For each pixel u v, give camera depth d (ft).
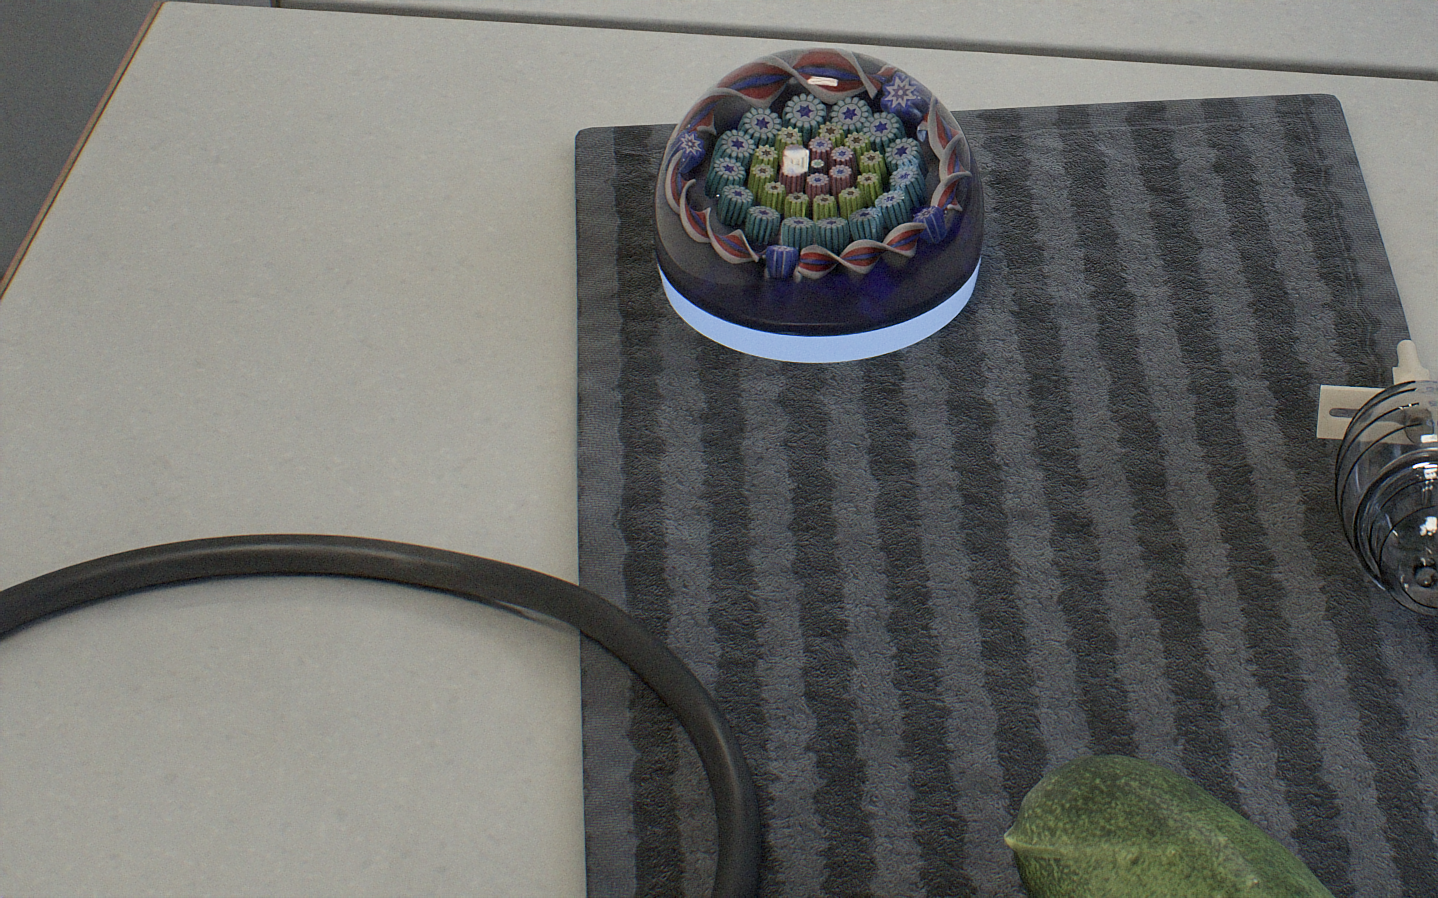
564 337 2.696
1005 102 2.985
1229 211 2.835
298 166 2.878
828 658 2.382
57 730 2.309
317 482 2.541
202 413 2.603
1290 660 2.391
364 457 2.567
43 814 2.242
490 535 2.499
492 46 3.038
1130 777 2.112
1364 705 2.355
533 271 2.766
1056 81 3.013
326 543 2.444
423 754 2.308
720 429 2.586
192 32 3.046
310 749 2.307
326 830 2.244
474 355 2.674
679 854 2.221
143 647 2.384
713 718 2.289
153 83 2.977
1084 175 2.872
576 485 2.549
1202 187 2.862
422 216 2.824
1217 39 3.075
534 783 2.290
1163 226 2.815
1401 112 2.986
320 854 2.225
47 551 2.463
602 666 2.367
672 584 2.440
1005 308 2.719
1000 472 2.553
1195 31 3.085
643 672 2.340
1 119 6.483
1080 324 2.705
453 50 3.031
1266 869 2.037
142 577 2.422
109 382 2.630
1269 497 2.537
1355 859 2.233
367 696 2.353
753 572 2.454
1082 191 2.853
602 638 2.367
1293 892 2.024
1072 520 2.510
